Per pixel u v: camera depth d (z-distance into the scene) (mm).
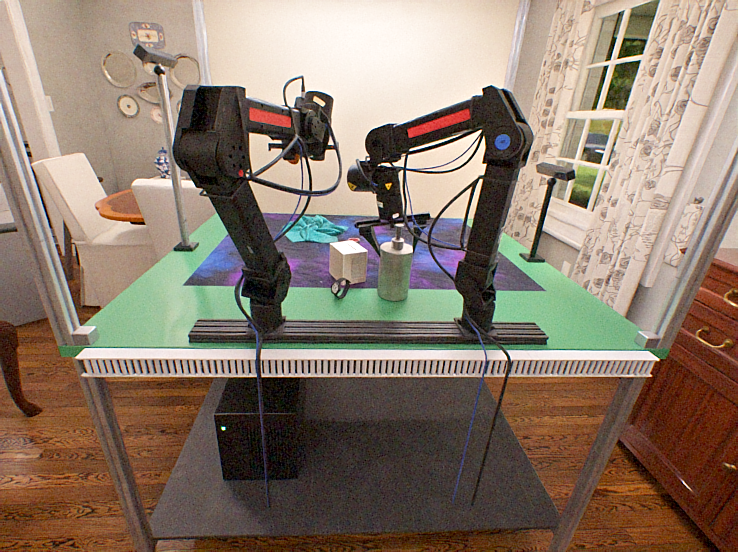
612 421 848
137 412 1648
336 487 1124
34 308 2246
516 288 987
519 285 1006
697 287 690
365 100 1445
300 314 812
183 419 1623
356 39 1358
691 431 1248
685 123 1555
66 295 650
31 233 582
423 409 1440
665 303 730
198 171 492
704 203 1607
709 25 1463
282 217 1542
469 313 717
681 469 1281
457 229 1490
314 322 752
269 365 679
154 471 1387
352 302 875
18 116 3562
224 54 1356
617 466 1497
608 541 1225
